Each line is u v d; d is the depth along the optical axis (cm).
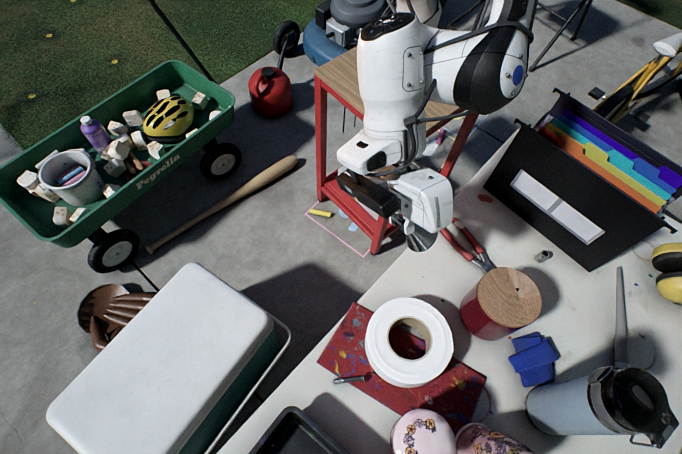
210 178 175.4
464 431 66.1
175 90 176.6
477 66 46.5
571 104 80.4
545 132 75.6
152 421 100.4
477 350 76.2
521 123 76.2
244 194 175.4
